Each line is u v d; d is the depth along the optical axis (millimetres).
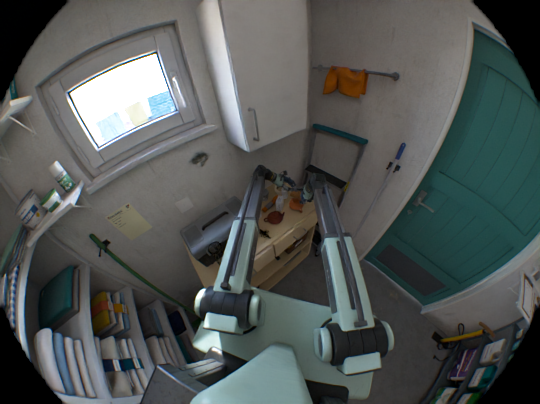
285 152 1177
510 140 272
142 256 839
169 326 940
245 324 333
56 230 425
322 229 525
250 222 550
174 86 537
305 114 779
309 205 1083
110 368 334
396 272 1303
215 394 56
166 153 659
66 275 430
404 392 664
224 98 600
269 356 195
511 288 316
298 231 1041
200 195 907
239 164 969
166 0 290
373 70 624
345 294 346
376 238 1222
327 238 461
